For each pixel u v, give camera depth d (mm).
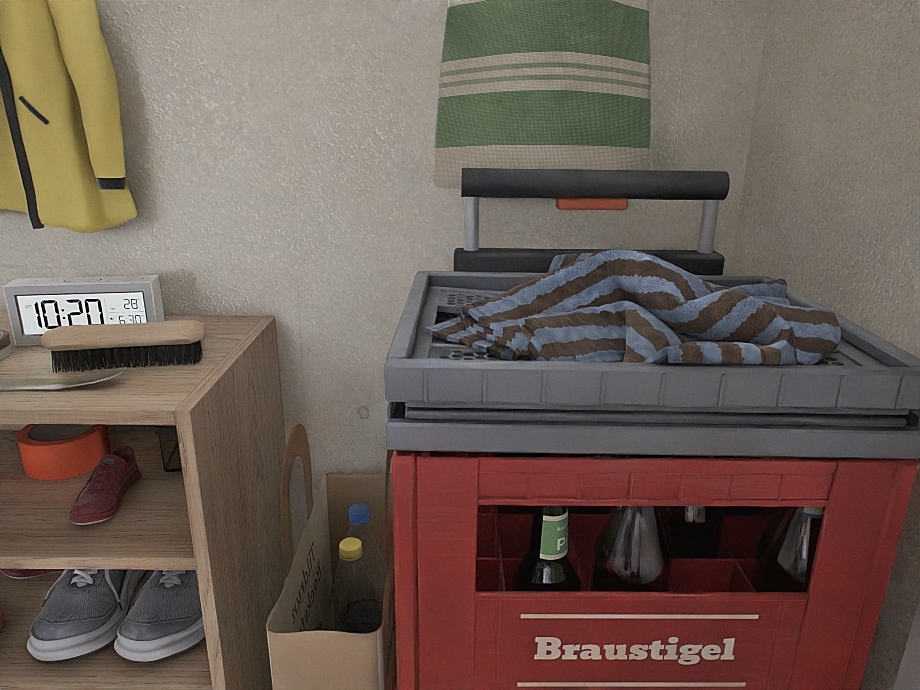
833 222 714
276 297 990
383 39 878
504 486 511
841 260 698
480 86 853
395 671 951
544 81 839
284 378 1031
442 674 567
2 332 818
